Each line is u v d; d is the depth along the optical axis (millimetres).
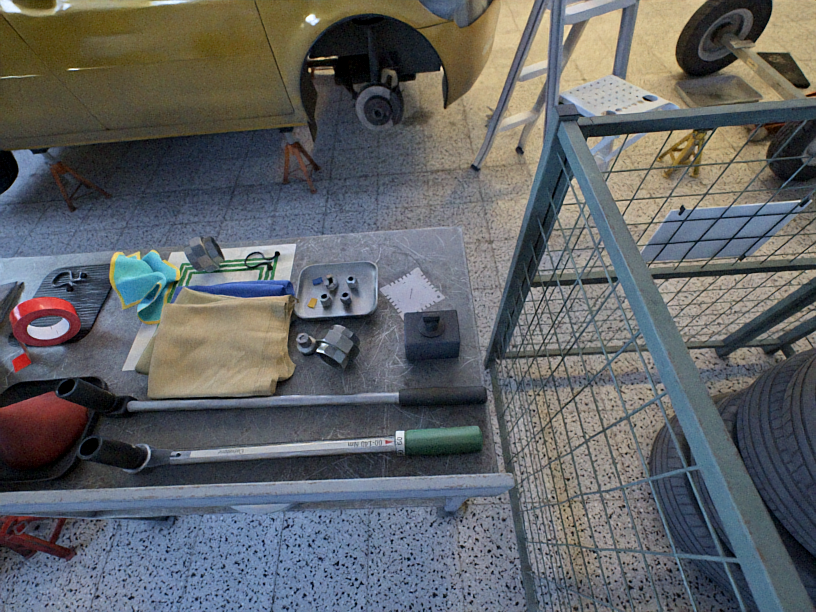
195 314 619
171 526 1253
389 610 1089
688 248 903
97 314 677
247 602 1125
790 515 778
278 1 1368
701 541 998
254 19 1413
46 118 1732
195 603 1133
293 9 1389
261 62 1544
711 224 833
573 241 1801
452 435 484
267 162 2336
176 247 760
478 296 1667
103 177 2379
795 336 1304
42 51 1484
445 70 1597
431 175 2149
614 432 1311
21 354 645
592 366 1450
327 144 2393
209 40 1468
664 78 2521
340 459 510
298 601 1117
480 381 556
